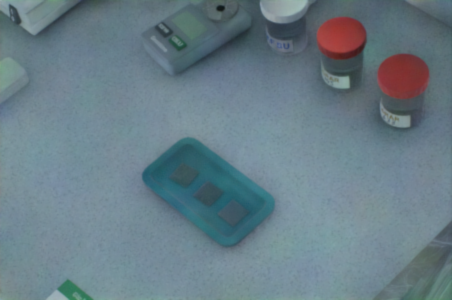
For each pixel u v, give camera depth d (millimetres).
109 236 1079
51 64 1229
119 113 1173
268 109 1151
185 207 1074
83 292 1044
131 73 1206
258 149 1121
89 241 1079
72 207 1106
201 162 1116
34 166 1144
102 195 1111
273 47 1189
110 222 1089
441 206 1052
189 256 1054
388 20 1205
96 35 1247
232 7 1210
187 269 1045
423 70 1071
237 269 1038
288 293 1016
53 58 1234
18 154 1157
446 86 1140
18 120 1185
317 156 1106
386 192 1070
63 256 1072
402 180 1076
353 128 1122
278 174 1099
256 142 1127
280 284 1023
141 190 1108
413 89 1058
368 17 1212
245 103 1160
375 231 1045
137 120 1164
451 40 1177
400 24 1200
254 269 1036
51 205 1111
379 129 1117
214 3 1219
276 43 1179
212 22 1198
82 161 1140
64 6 1258
